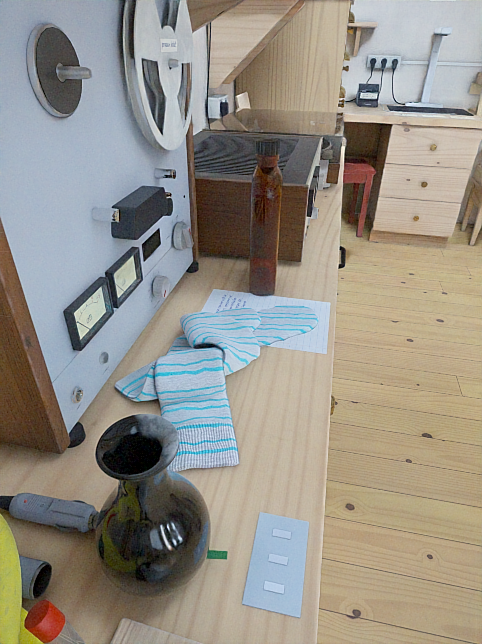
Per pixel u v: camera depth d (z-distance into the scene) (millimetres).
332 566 1041
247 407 442
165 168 540
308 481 368
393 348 1796
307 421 426
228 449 387
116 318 460
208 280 675
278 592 291
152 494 245
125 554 251
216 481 367
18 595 255
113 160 410
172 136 497
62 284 355
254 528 331
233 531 329
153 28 413
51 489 357
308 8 1635
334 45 1683
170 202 513
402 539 1100
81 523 314
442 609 961
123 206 417
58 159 328
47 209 323
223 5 874
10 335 306
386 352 1772
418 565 1044
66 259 356
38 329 331
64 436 376
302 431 415
